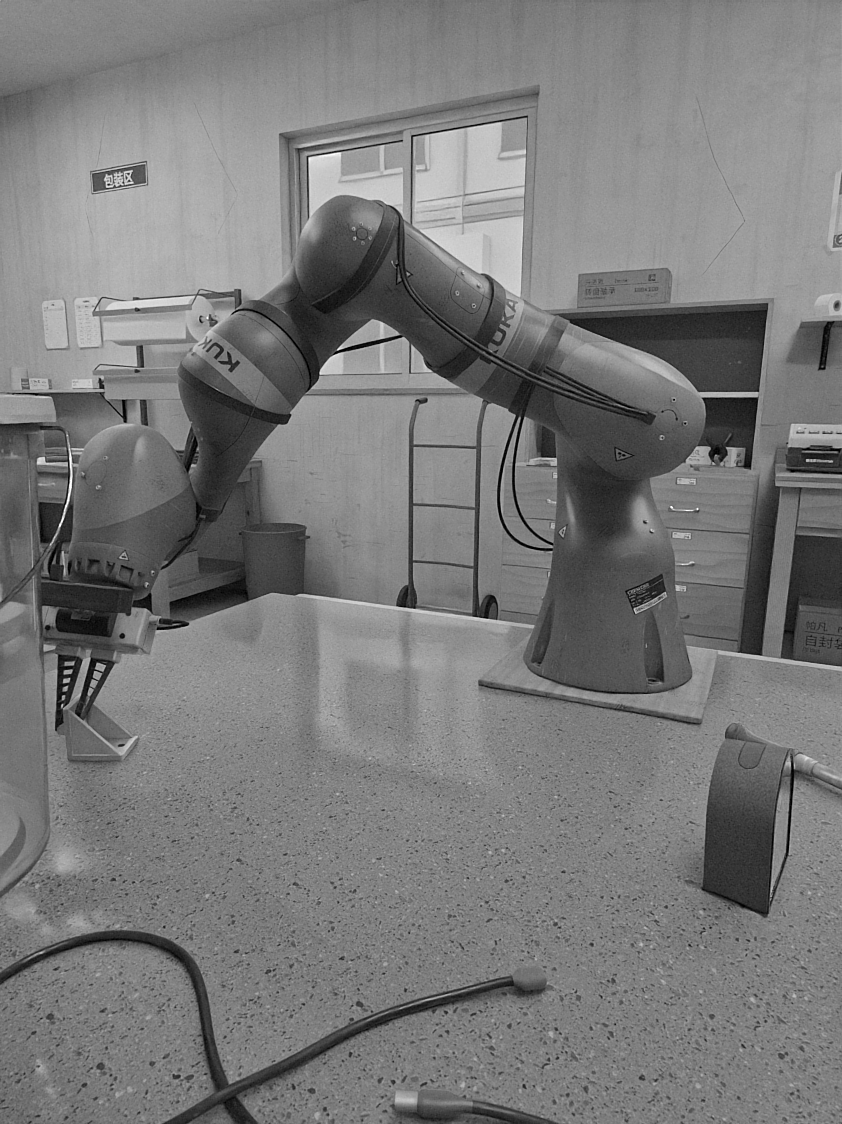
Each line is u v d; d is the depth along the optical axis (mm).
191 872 610
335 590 4218
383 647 1195
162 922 550
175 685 1023
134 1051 439
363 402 3916
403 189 3703
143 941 527
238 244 4074
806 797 737
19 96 4570
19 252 4817
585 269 3303
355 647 1193
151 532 856
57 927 544
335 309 903
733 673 1087
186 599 4288
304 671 1082
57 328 4777
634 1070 429
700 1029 458
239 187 4004
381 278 836
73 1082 419
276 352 862
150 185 4260
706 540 2839
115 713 927
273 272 4009
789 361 3022
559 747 842
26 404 529
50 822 682
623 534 992
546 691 989
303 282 897
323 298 884
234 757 812
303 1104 406
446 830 674
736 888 573
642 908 569
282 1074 425
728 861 573
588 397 845
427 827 678
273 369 863
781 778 558
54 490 3837
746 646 3300
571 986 491
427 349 917
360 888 591
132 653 832
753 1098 412
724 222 3032
